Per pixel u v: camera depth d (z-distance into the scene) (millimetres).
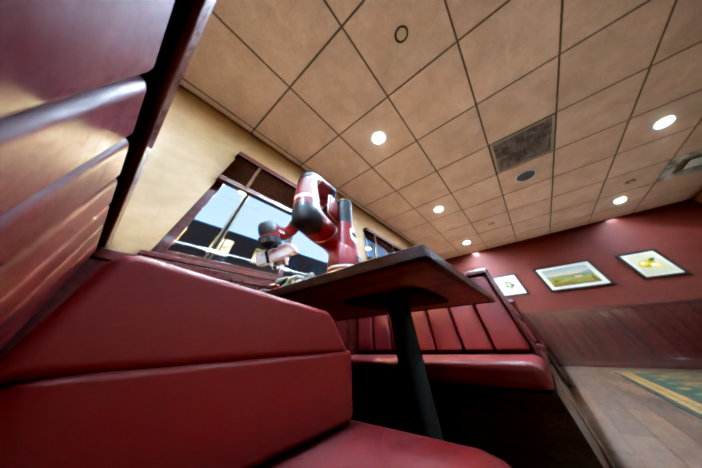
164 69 292
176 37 262
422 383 504
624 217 3576
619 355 2800
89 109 219
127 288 133
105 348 114
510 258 4336
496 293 1183
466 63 1518
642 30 1386
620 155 2363
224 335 162
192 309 154
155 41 235
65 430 94
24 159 184
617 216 3612
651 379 1972
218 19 1269
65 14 134
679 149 2319
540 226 3843
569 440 544
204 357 146
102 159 324
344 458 153
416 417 461
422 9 1261
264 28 1312
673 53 1508
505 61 1515
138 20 192
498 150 2239
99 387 106
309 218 674
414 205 3099
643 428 1000
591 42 1434
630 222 3491
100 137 269
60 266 509
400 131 1993
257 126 1903
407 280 474
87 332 112
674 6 1292
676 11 1310
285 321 209
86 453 95
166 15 221
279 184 1812
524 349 950
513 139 2118
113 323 121
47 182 235
